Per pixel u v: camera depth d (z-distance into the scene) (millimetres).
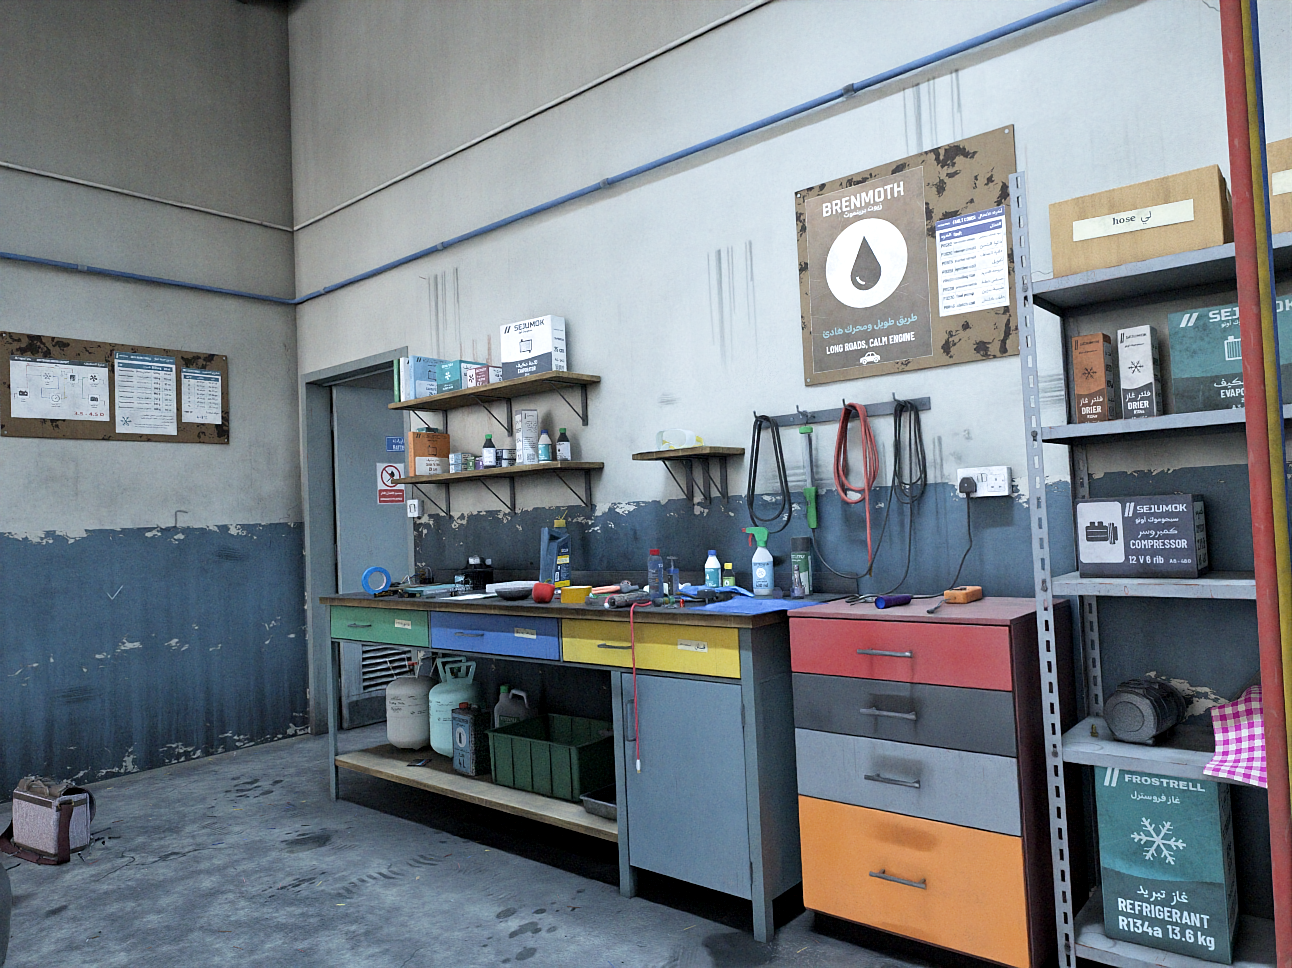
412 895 2861
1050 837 2249
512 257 4061
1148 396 2234
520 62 4031
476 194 4232
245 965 2444
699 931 2524
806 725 2484
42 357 4314
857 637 2383
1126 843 2115
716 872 2548
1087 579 2195
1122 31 2426
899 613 2336
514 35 4059
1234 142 565
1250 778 1885
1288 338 2045
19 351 4243
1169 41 2353
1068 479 2511
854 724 2388
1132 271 2049
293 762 4591
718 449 3096
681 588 3175
